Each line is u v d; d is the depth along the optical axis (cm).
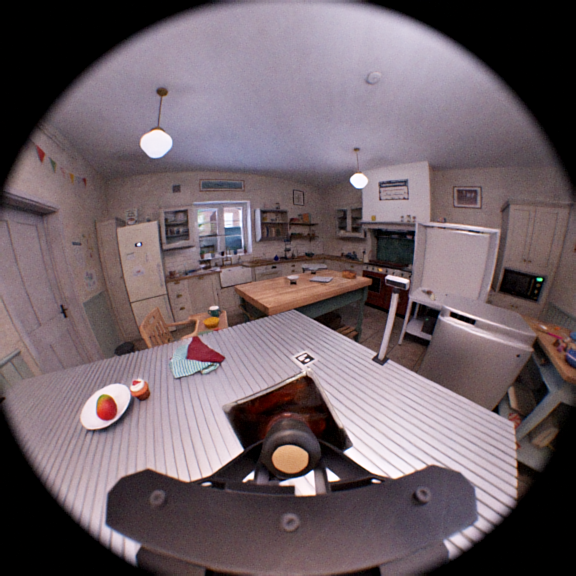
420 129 110.9
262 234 362.0
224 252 344.2
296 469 6.0
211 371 62.7
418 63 40.6
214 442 35.4
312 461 6.2
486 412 28.3
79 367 47.5
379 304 316.5
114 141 93.2
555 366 27.3
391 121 113.4
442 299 169.7
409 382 51.0
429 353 105.7
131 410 37.5
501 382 56.7
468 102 52.0
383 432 35.3
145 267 203.6
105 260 164.7
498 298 135.8
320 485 5.3
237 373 62.7
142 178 195.3
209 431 37.9
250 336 91.6
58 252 78.6
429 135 115.1
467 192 164.2
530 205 76.8
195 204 286.7
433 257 195.2
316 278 189.9
